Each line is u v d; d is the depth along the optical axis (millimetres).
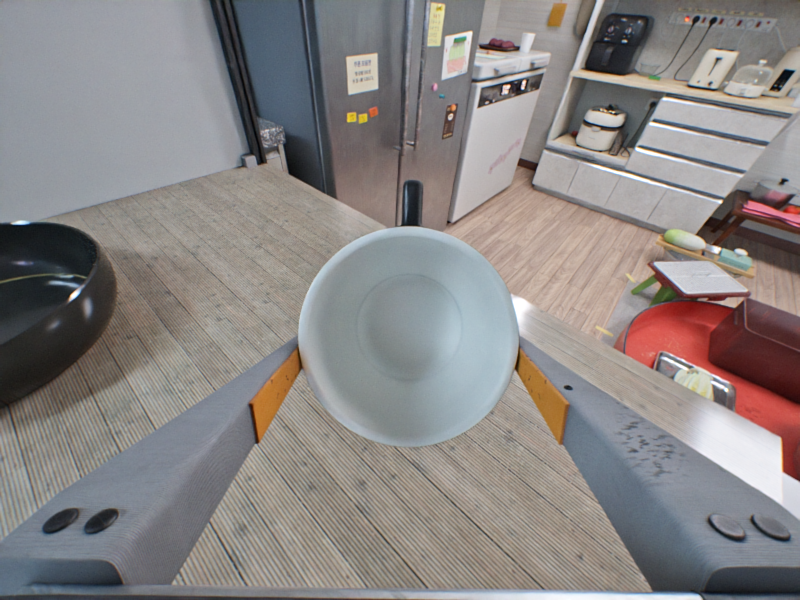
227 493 318
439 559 290
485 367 141
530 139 2990
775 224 1914
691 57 2078
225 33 695
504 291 125
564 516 320
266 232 656
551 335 494
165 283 531
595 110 2268
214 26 698
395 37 1081
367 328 177
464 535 304
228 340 454
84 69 591
